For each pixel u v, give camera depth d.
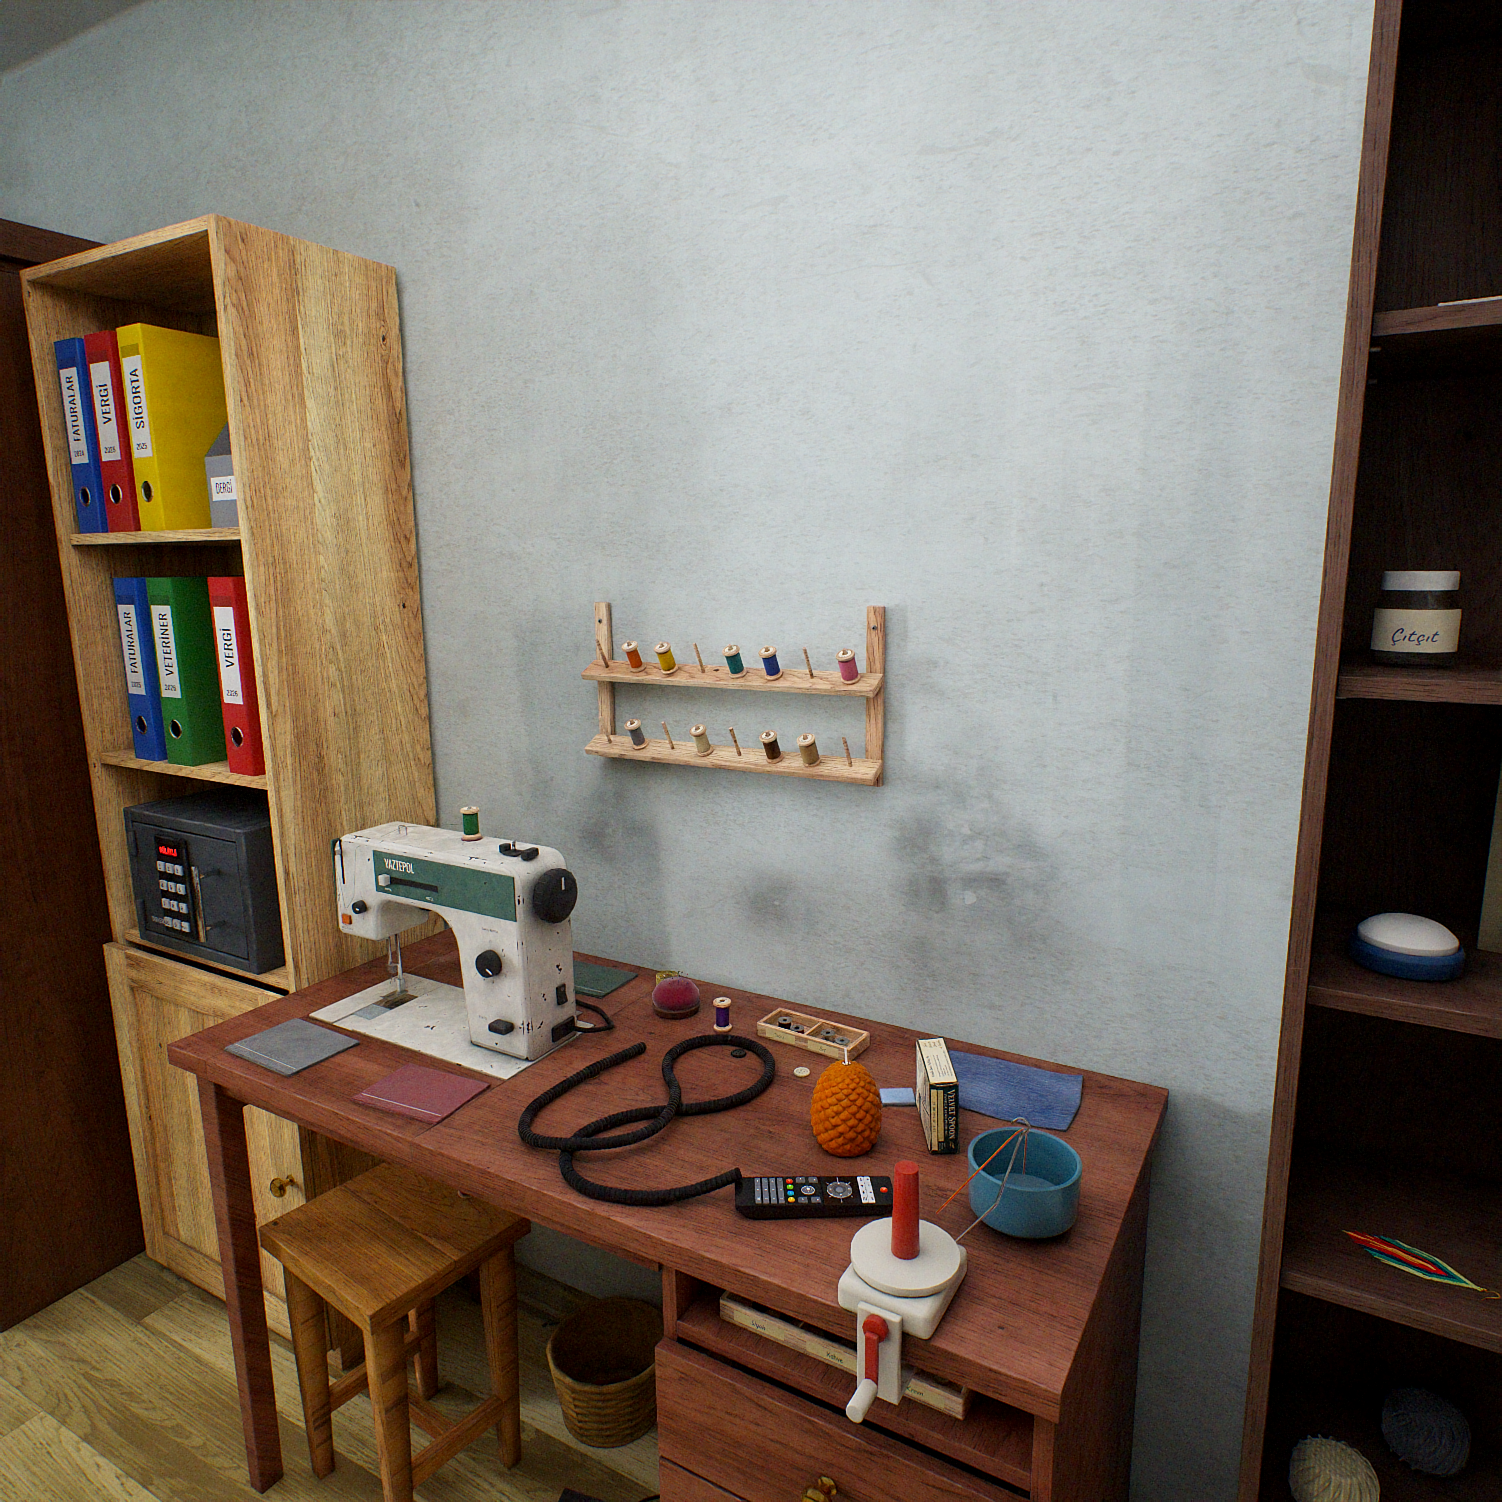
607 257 1.507
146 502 1.654
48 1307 1.979
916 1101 1.239
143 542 1.673
